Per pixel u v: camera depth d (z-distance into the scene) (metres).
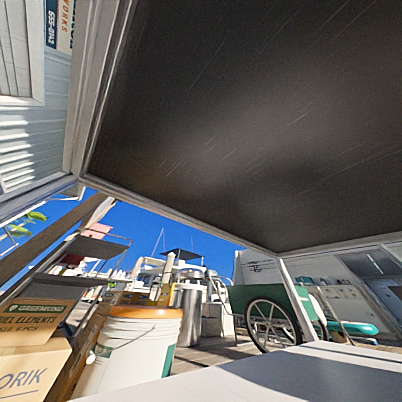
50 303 0.458
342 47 0.231
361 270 4.609
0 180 2.053
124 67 0.264
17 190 0.337
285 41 0.229
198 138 0.372
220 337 1.603
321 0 0.197
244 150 0.394
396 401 0.256
